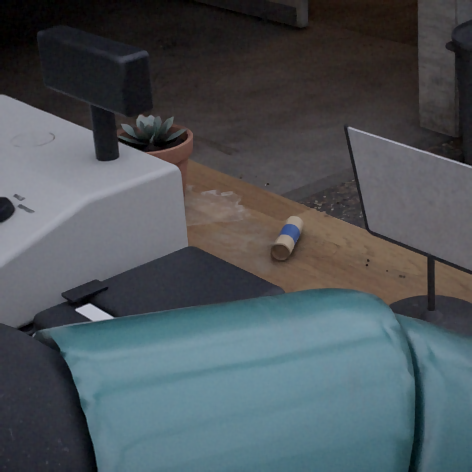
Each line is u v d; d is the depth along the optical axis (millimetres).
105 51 1213
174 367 277
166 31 5756
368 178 1347
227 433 271
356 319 298
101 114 1268
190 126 4617
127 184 1236
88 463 261
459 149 4241
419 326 313
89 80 1243
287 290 1457
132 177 1245
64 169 1277
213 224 1634
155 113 4770
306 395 280
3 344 274
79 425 267
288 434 275
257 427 273
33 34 5865
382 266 1494
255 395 277
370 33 5506
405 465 282
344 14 5804
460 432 293
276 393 278
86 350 279
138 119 1656
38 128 1391
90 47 1230
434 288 1347
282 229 1553
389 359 290
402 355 293
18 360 267
